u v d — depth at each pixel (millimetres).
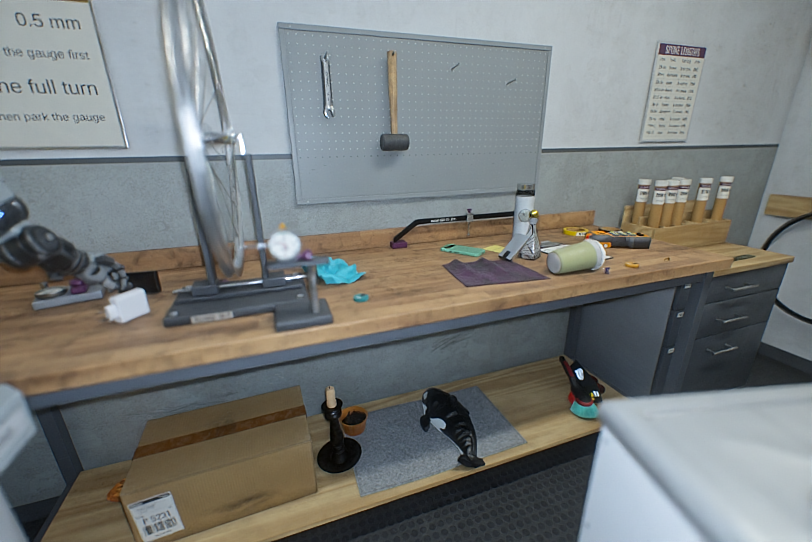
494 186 1538
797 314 2064
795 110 2020
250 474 1086
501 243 1469
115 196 1119
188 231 1216
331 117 1242
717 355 1706
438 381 1784
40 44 957
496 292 983
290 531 1086
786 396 554
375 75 1263
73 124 1028
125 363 694
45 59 968
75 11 960
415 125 1362
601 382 1734
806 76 1963
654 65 1631
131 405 1327
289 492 1159
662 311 1540
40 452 1271
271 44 1134
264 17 1107
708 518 388
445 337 1716
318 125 1236
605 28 1504
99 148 1064
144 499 986
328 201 1321
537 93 1473
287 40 1132
